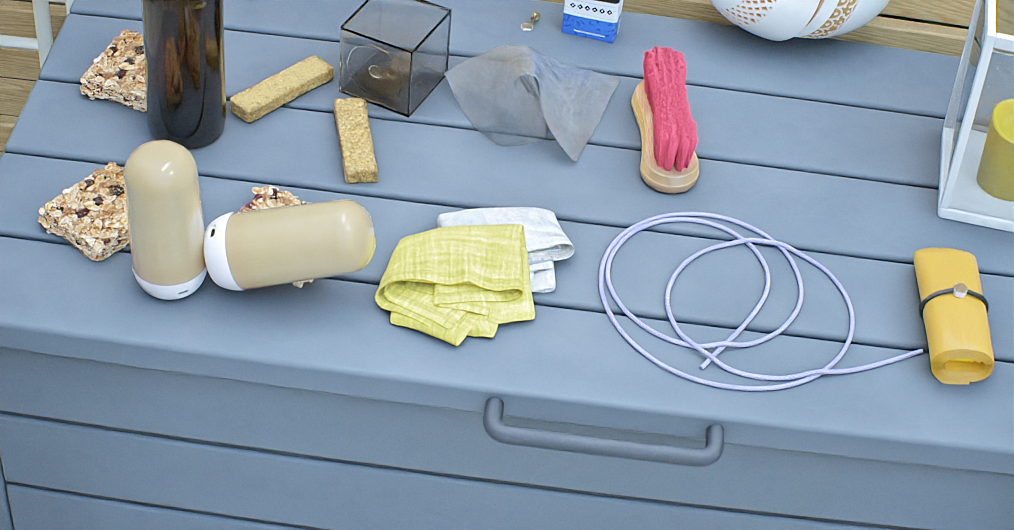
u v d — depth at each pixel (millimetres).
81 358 1576
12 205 1665
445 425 1612
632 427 1561
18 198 1672
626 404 1547
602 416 1556
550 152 1772
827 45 1931
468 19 1915
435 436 1622
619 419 1556
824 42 1935
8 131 2269
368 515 1702
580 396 1549
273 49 1856
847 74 1898
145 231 1534
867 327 1632
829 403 1563
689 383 1569
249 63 1837
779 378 1576
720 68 1887
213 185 1704
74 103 1775
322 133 1768
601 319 1616
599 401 1548
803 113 1845
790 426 1544
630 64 1880
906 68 1914
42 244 1631
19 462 1708
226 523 1732
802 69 1897
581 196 1730
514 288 1599
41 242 1634
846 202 1752
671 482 1631
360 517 1705
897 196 1764
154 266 1557
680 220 1712
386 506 1691
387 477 1664
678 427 1556
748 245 1695
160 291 1575
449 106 1810
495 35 1899
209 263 1565
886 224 1734
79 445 1682
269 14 1898
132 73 1781
